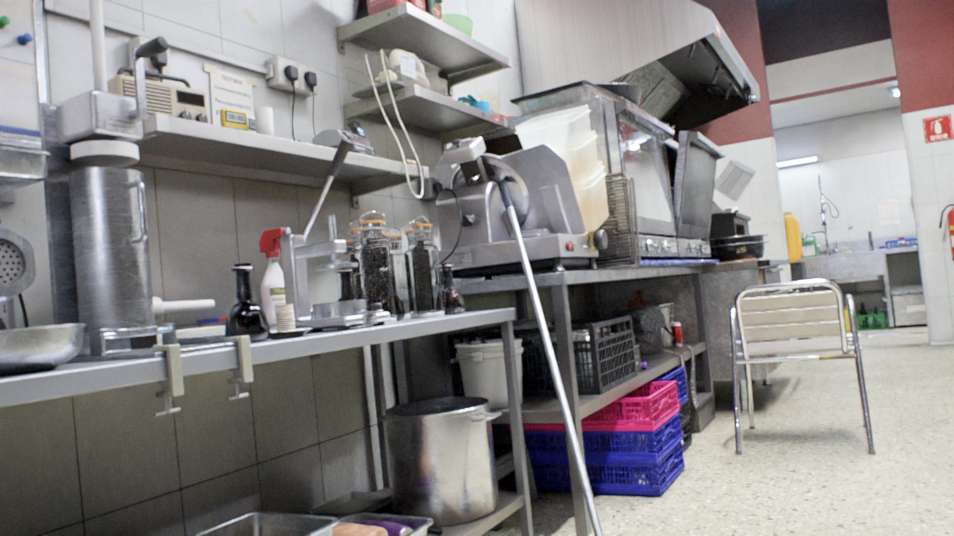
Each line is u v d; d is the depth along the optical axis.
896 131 8.009
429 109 2.582
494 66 2.965
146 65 1.690
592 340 2.441
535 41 3.736
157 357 1.069
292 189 2.165
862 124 8.178
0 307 1.116
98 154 1.209
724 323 3.938
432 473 1.865
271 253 1.770
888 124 8.047
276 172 2.102
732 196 6.667
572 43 3.635
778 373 5.247
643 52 3.457
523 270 2.332
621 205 2.596
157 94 1.575
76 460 1.494
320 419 2.166
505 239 2.438
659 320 3.632
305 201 2.211
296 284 1.642
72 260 1.258
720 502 2.435
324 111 2.334
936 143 5.860
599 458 2.667
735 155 6.655
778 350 3.104
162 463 1.675
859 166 8.196
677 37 3.376
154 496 1.646
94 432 1.536
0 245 0.995
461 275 2.438
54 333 0.935
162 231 1.745
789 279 6.441
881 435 3.099
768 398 4.285
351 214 2.403
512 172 2.423
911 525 2.027
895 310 7.530
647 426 2.576
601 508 2.509
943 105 5.835
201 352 1.125
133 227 1.230
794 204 8.548
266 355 1.243
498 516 1.940
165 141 1.624
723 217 4.994
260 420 1.957
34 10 1.490
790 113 7.851
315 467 2.125
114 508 1.556
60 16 1.562
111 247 1.200
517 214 2.493
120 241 1.209
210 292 1.855
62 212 1.251
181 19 1.859
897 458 2.719
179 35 1.848
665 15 3.401
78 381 0.942
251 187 2.019
